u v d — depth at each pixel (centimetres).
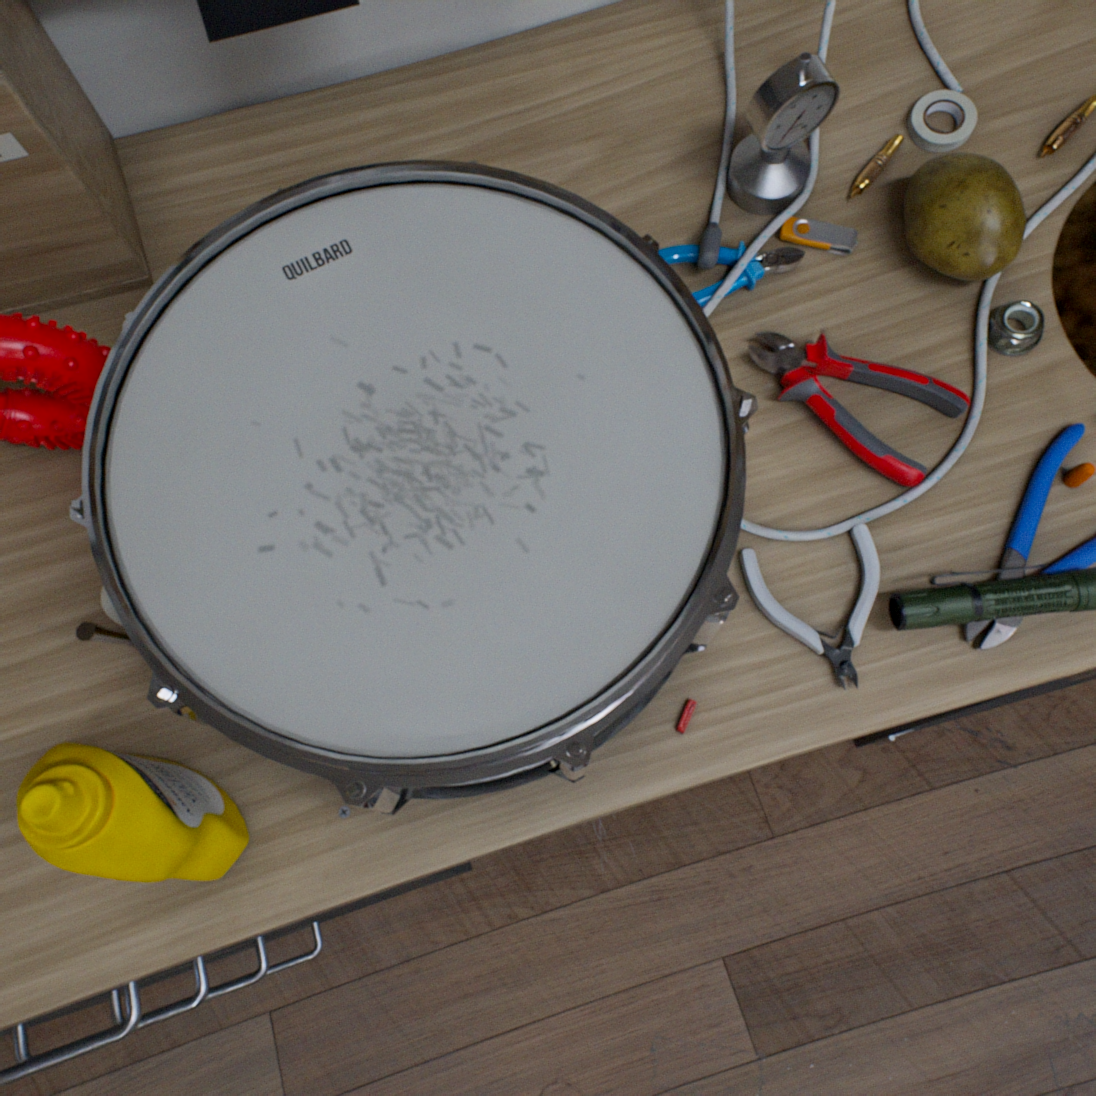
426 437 58.1
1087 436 73.3
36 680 70.2
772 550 71.5
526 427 58.1
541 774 64.8
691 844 152.3
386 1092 144.2
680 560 55.6
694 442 57.6
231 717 52.7
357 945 149.6
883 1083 143.2
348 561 56.1
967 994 146.2
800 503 72.5
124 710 69.4
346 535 56.5
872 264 77.8
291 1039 146.5
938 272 77.4
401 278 61.1
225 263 61.7
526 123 82.3
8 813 67.7
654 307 60.1
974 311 76.4
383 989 147.9
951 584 70.5
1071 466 72.7
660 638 54.4
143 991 148.8
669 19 84.6
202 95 81.6
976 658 69.0
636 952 148.3
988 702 104.7
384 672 54.2
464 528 56.5
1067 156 79.8
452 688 53.8
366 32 80.7
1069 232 77.7
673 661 55.3
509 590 55.3
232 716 52.7
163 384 59.5
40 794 49.1
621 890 150.7
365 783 53.8
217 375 59.6
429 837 66.4
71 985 64.7
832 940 148.3
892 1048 144.4
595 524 56.3
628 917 149.7
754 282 76.3
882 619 69.9
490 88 83.3
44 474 74.6
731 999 146.3
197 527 56.9
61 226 70.7
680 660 69.4
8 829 67.4
